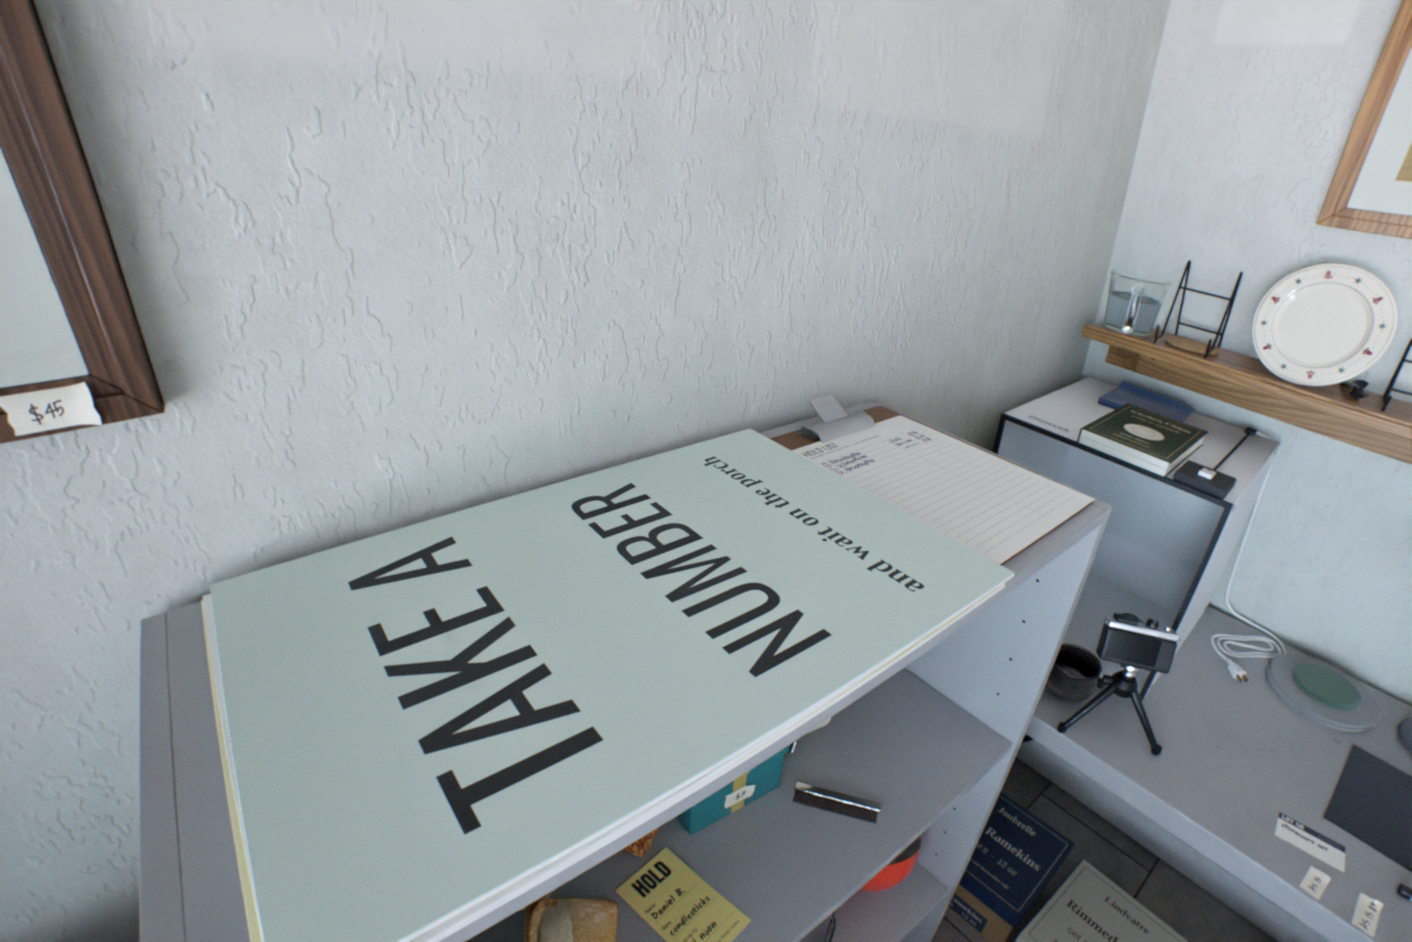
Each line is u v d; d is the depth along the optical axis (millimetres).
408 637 451
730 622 492
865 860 725
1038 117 987
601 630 475
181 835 316
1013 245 1079
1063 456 1475
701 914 659
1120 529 1441
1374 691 1125
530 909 599
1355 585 1142
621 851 719
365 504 564
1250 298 1170
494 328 581
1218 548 1004
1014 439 1243
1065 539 649
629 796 355
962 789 817
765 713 416
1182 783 942
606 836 337
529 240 569
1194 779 948
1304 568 1206
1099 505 717
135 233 385
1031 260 1136
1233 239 1165
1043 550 629
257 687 395
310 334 482
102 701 472
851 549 587
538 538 573
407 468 577
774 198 724
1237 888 1435
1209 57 1106
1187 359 1131
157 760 354
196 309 424
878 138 786
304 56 406
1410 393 979
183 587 484
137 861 534
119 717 484
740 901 675
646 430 739
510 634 464
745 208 704
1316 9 972
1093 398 1284
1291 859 825
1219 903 1469
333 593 485
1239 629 1282
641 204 624
